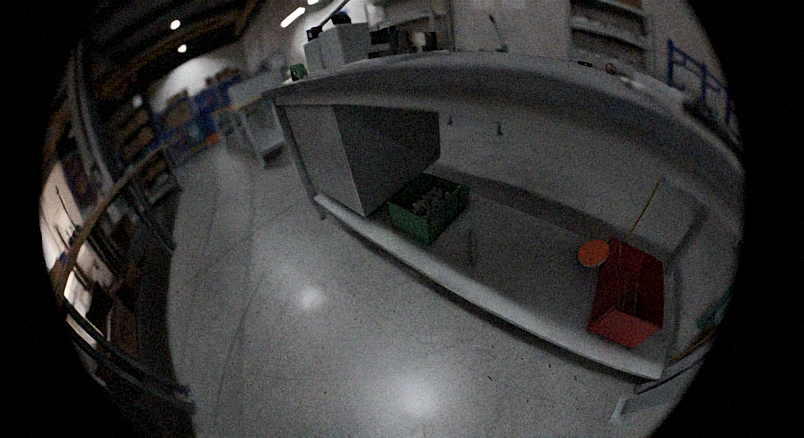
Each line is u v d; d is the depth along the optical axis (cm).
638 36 62.1
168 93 599.9
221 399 44.9
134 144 239.6
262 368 62.5
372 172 88.0
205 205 184.4
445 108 35.2
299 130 94.2
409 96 38.9
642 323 23.9
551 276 62.5
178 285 98.5
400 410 49.6
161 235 153.3
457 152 180.2
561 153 157.1
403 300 86.4
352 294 91.9
